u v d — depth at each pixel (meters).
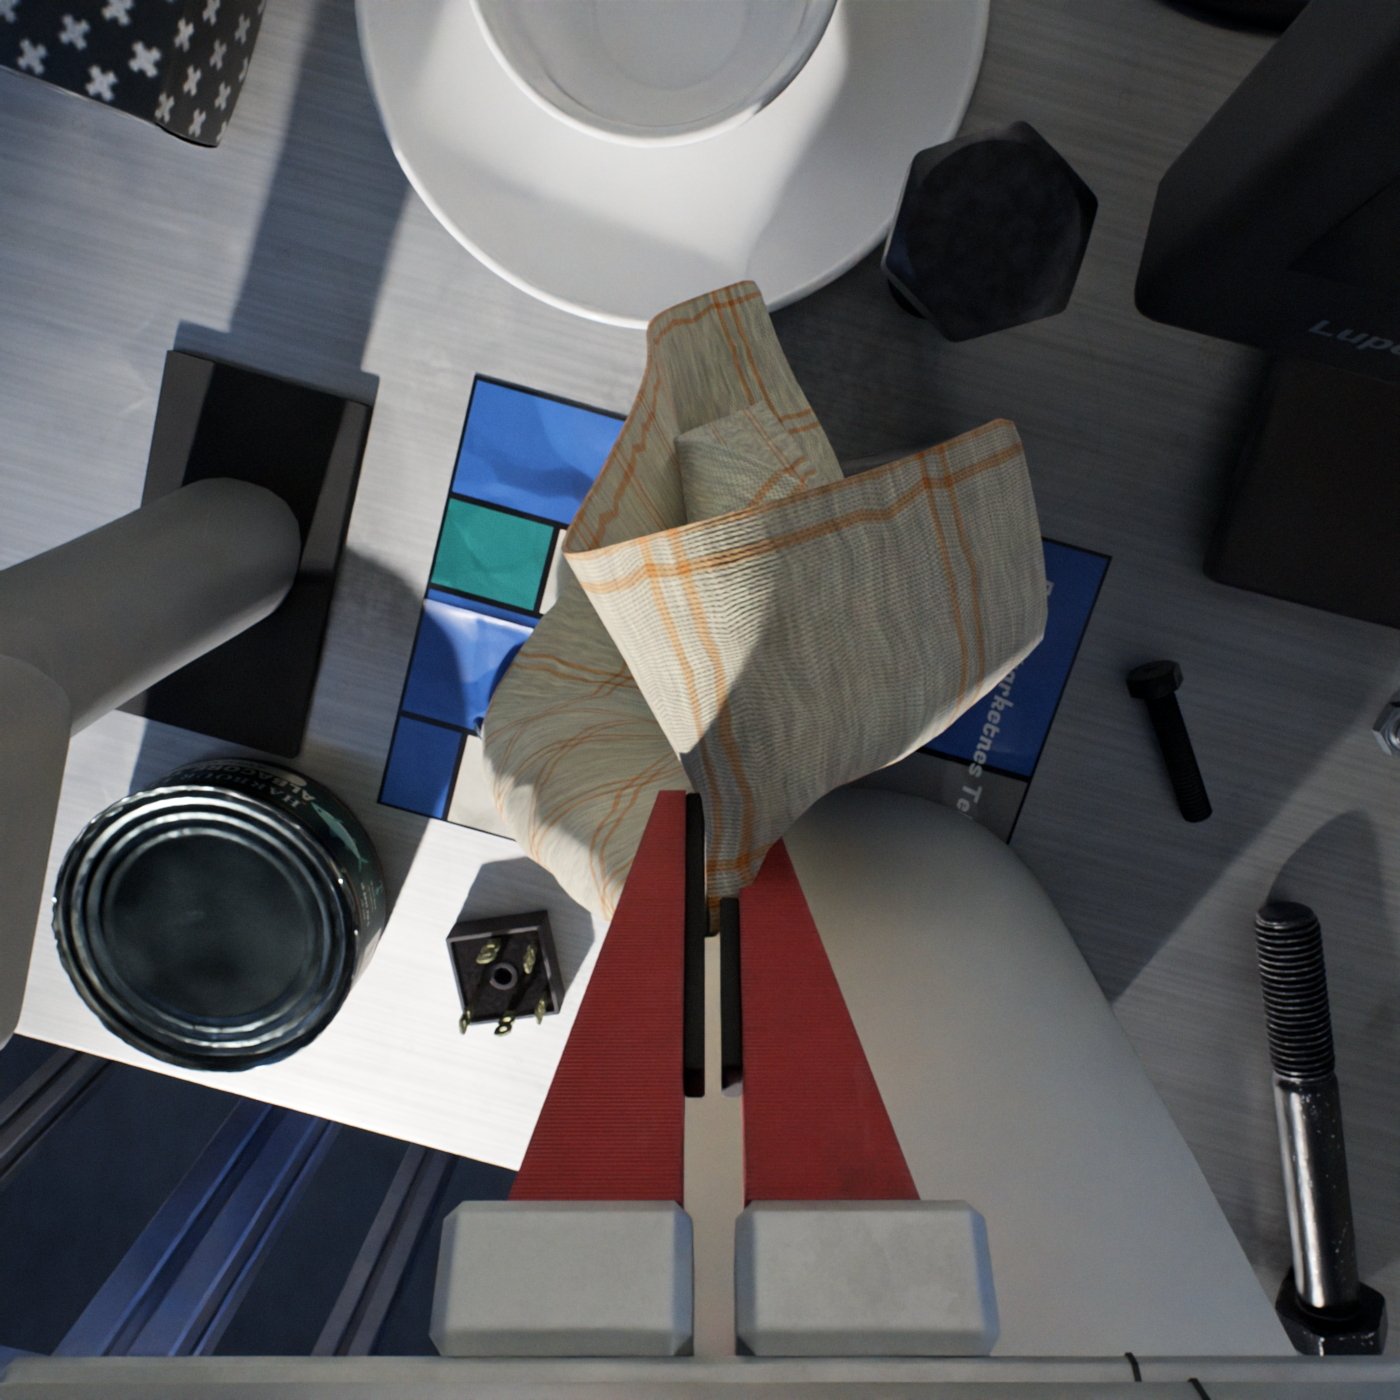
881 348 0.344
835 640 0.129
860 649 0.131
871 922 0.278
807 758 0.129
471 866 0.384
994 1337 0.102
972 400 0.346
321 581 0.362
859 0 0.315
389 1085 0.403
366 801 0.381
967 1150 0.197
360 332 0.349
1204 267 0.225
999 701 0.364
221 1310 0.538
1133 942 0.379
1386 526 0.330
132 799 0.351
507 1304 0.103
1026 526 0.150
